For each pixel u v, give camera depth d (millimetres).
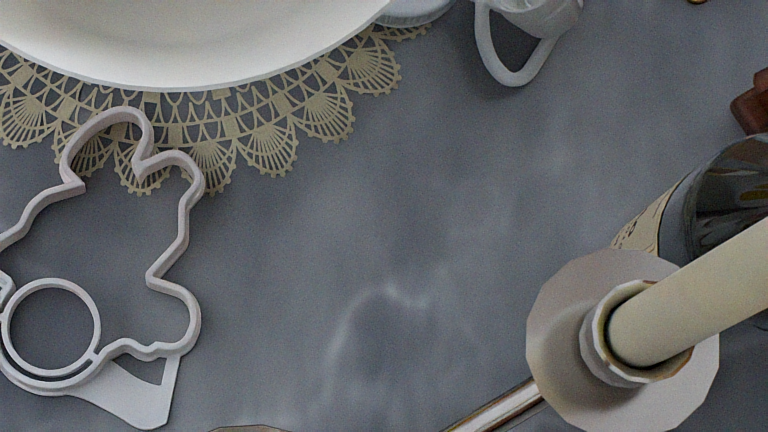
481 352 836
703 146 848
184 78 701
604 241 842
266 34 731
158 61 721
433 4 838
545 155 848
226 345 837
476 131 850
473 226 844
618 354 557
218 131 850
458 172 847
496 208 845
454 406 832
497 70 832
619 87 852
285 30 727
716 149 847
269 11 750
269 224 845
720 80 852
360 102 852
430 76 854
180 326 839
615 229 843
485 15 824
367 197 846
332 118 851
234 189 847
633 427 580
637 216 763
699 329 487
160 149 850
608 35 856
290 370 835
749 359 834
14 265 844
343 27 703
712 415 830
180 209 827
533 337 585
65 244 845
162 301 840
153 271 824
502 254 842
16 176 849
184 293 822
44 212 847
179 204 828
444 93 853
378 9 701
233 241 844
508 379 834
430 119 851
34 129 852
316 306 839
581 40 855
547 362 584
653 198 845
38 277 843
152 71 709
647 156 847
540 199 845
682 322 490
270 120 852
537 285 840
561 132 849
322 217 845
